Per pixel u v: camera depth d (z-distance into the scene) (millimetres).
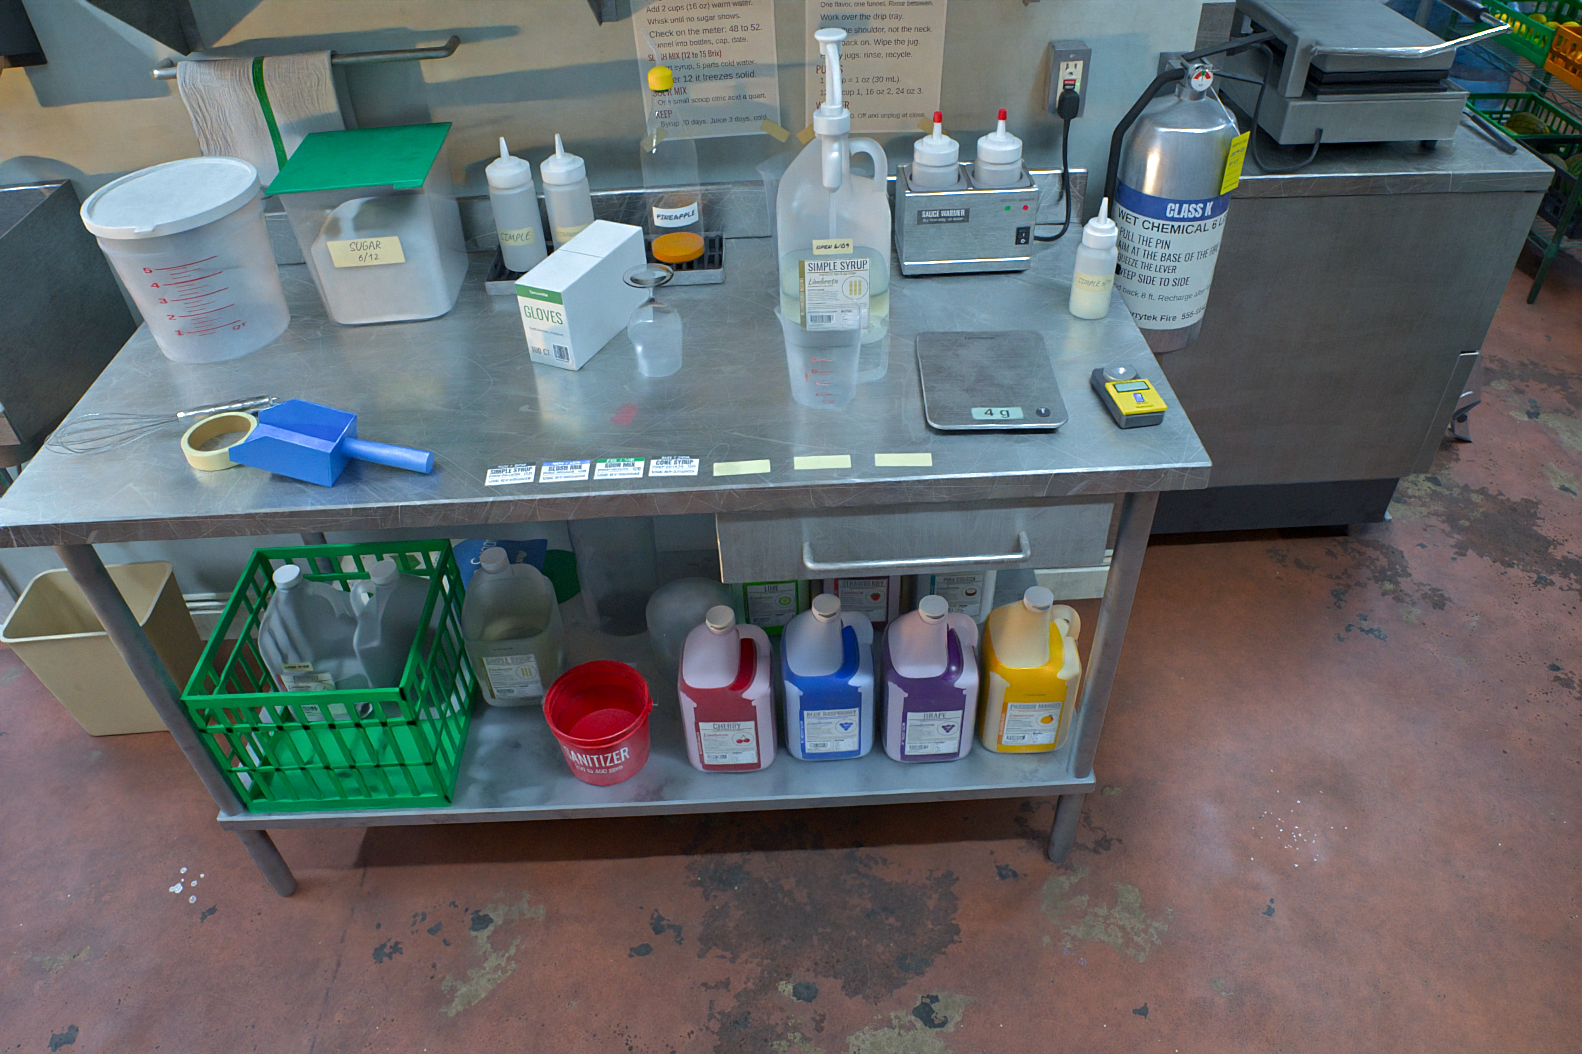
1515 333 3111
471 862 1908
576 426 1349
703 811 1711
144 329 1592
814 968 1736
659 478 1262
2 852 1947
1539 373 2948
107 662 2000
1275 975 1689
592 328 1453
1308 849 1858
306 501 1256
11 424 1593
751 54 1598
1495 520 2489
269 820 1698
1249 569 2398
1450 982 1662
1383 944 1718
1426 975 1673
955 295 1563
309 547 1763
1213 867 1842
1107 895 1811
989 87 1641
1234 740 2044
